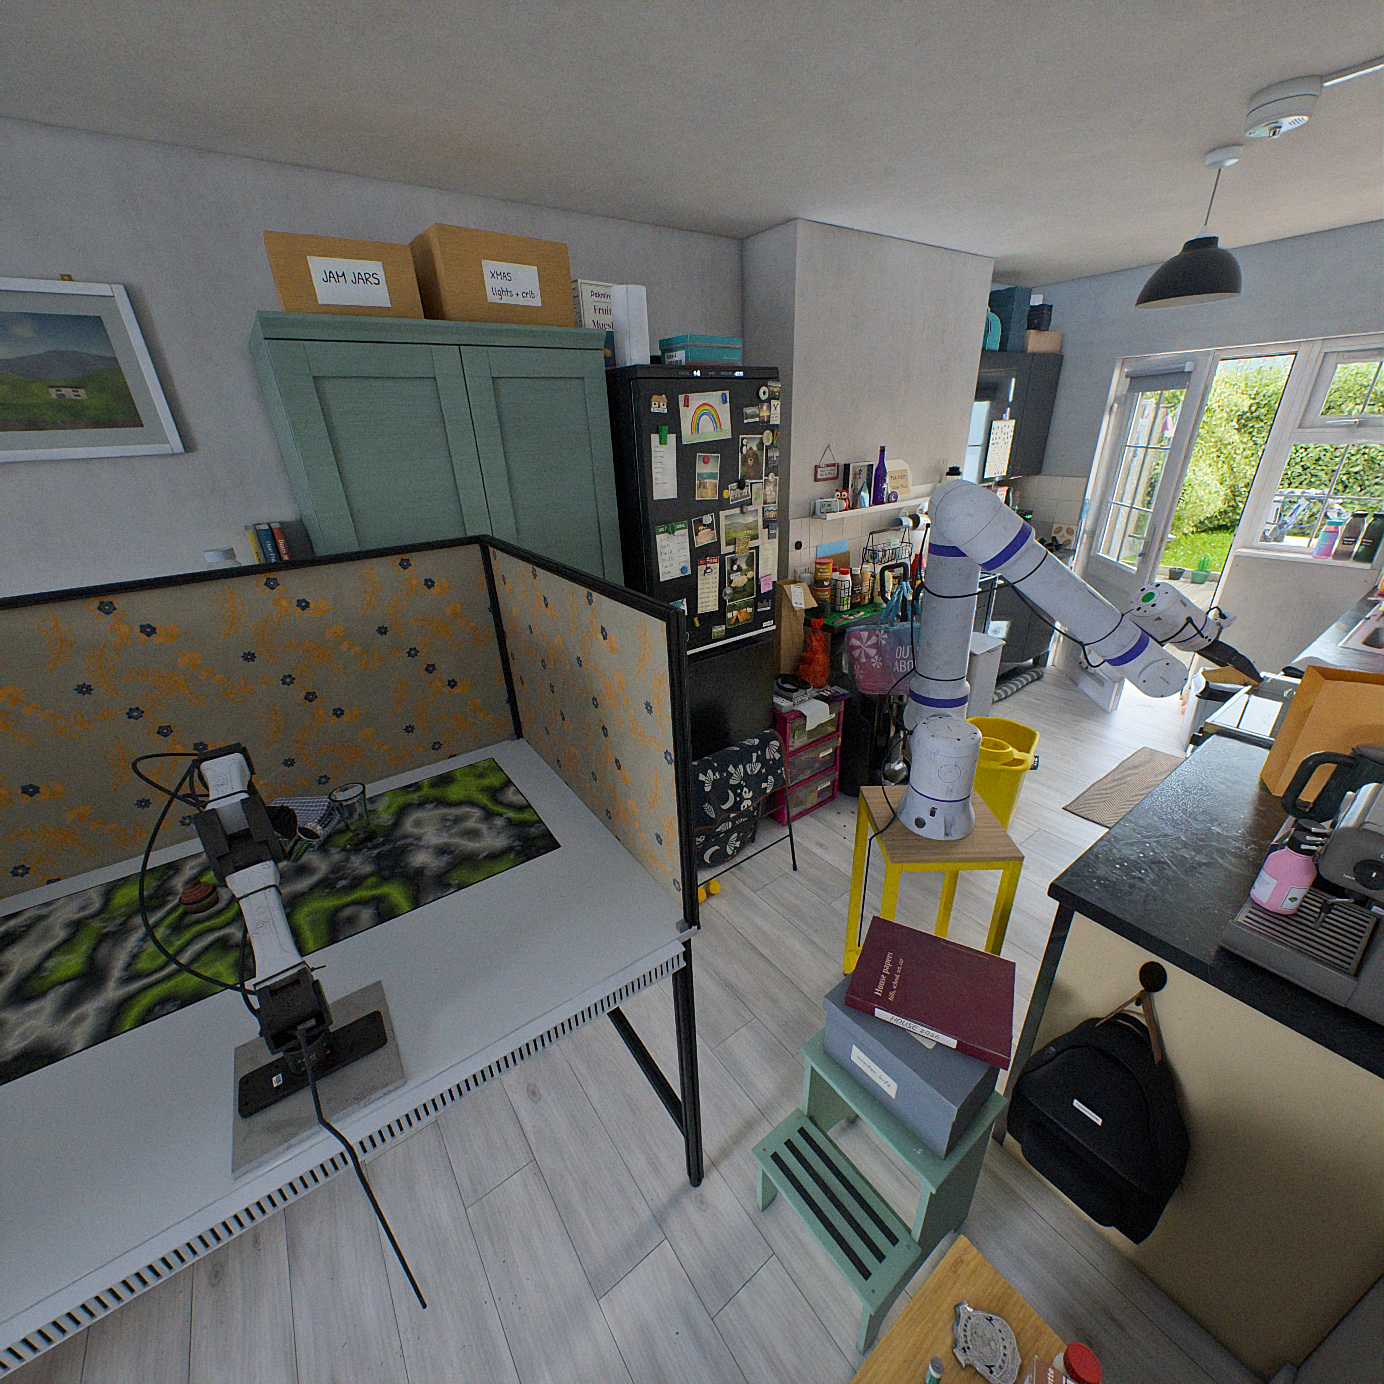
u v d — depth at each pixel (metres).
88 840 1.382
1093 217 2.528
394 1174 1.605
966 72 1.403
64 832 1.353
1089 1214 1.209
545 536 1.920
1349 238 2.837
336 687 1.576
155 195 1.578
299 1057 0.882
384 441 1.576
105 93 1.330
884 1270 1.198
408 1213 1.523
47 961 1.157
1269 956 1.019
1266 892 1.069
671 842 1.168
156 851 1.461
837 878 2.565
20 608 1.198
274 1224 1.514
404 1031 0.990
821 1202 1.306
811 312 2.544
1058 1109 1.236
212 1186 0.795
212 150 1.608
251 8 1.091
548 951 1.130
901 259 2.750
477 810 1.560
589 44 1.237
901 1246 1.231
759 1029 1.943
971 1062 1.159
